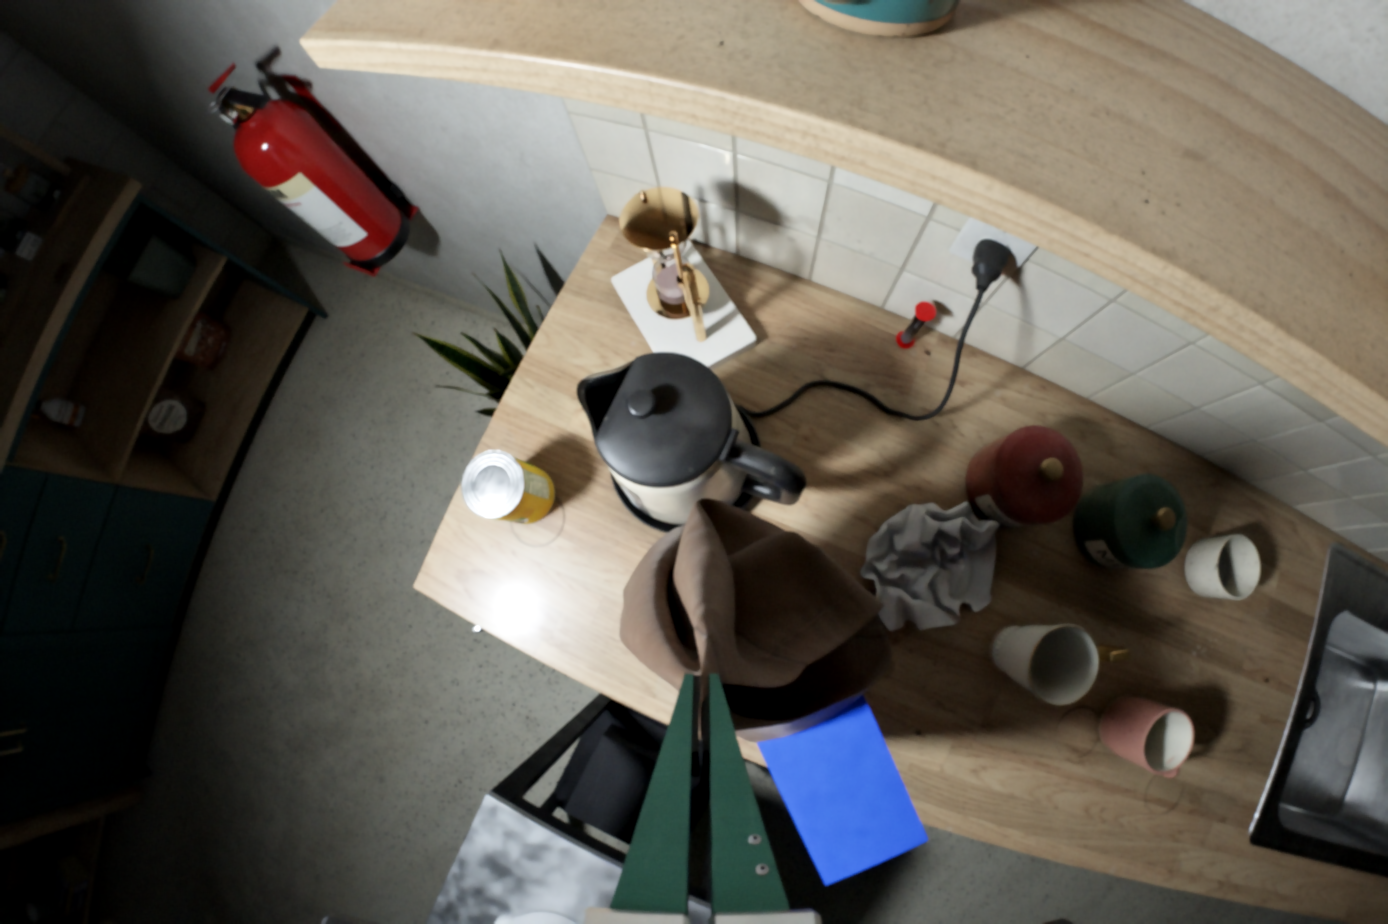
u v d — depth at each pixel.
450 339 1.739
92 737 1.183
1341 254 0.155
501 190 0.810
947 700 0.571
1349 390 0.148
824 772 0.293
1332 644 0.644
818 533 0.627
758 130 0.200
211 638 1.575
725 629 0.198
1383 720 0.577
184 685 1.542
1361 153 0.165
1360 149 0.166
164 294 1.242
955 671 0.578
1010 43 0.187
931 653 0.585
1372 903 0.404
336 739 1.470
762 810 1.351
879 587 0.591
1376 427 0.152
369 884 1.350
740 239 0.670
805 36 0.193
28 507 0.910
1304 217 0.160
